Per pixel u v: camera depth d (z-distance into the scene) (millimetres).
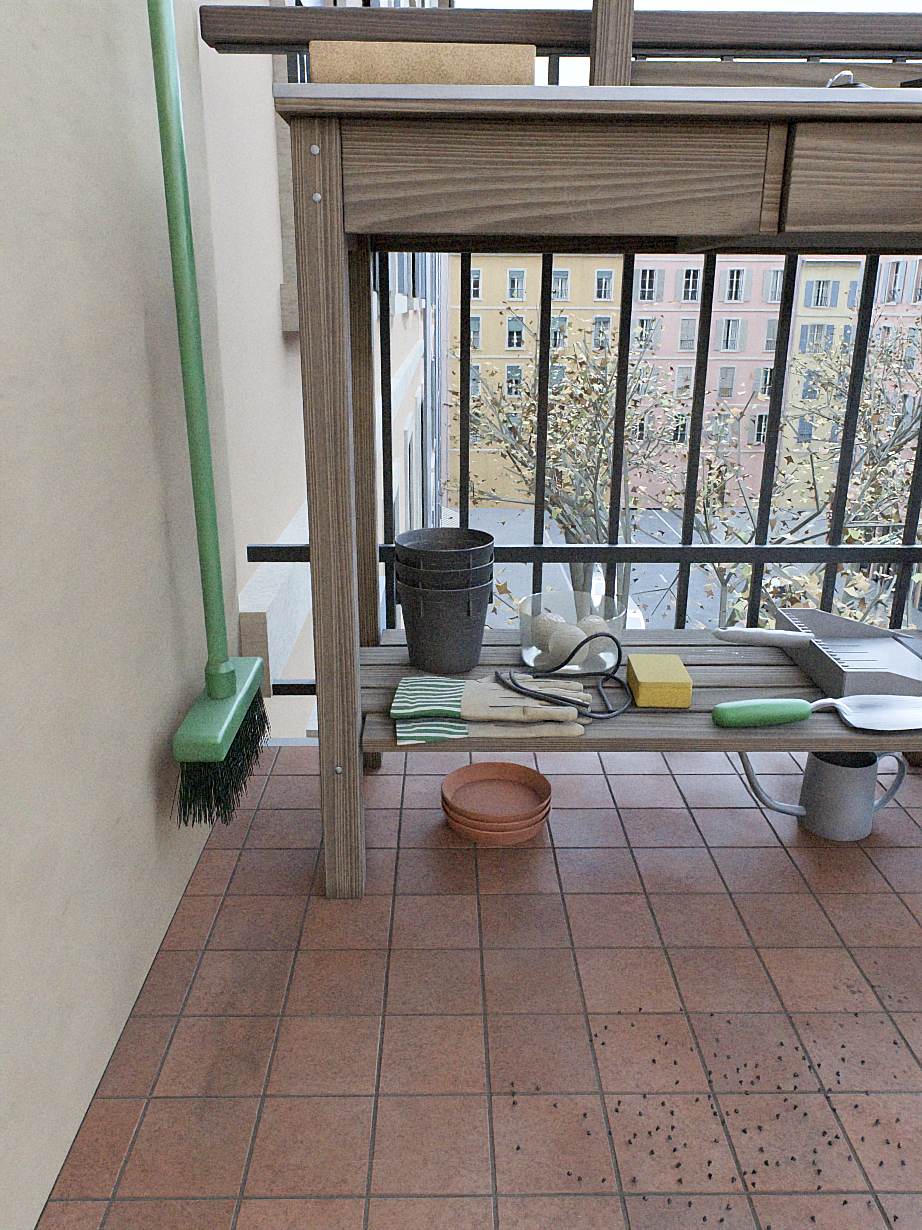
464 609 1203
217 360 1295
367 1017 933
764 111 844
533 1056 886
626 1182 760
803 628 1275
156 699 1022
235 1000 955
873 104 844
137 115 960
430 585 1188
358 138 869
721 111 844
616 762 1454
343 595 1000
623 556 1415
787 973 998
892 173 873
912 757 1450
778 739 1062
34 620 719
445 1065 875
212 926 1069
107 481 874
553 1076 863
